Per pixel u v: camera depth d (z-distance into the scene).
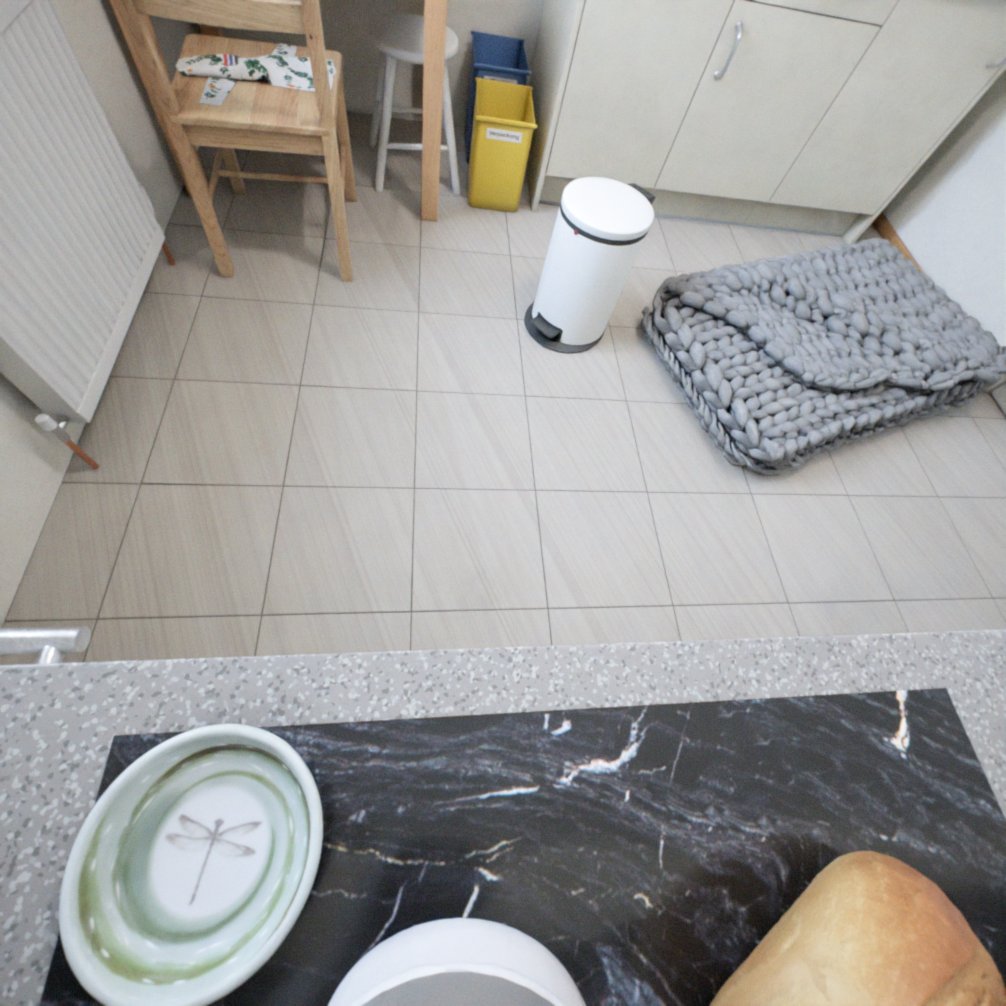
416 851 0.233
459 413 1.477
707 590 1.320
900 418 1.635
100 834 0.205
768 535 1.433
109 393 1.335
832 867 0.223
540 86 1.905
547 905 0.230
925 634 0.329
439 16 1.361
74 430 1.242
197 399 1.366
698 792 0.263
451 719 0.262
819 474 1.573
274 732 0.247
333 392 1.445
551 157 1.830
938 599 1.417
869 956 0.183
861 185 1.998
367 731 0.253
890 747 0.289
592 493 1.412
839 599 1.367
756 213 2.150
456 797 0.245
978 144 1.942
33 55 0.959
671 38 1.538
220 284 1.579
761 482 1.522
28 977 0.196
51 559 1.114
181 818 0.219
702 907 0.239
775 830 0.259
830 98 1.712
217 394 1.383
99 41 1.306
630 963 0.225
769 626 1.297
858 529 1.492
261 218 1.756
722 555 1.378
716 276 1.638
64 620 1.061
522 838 0.241
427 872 0.229
